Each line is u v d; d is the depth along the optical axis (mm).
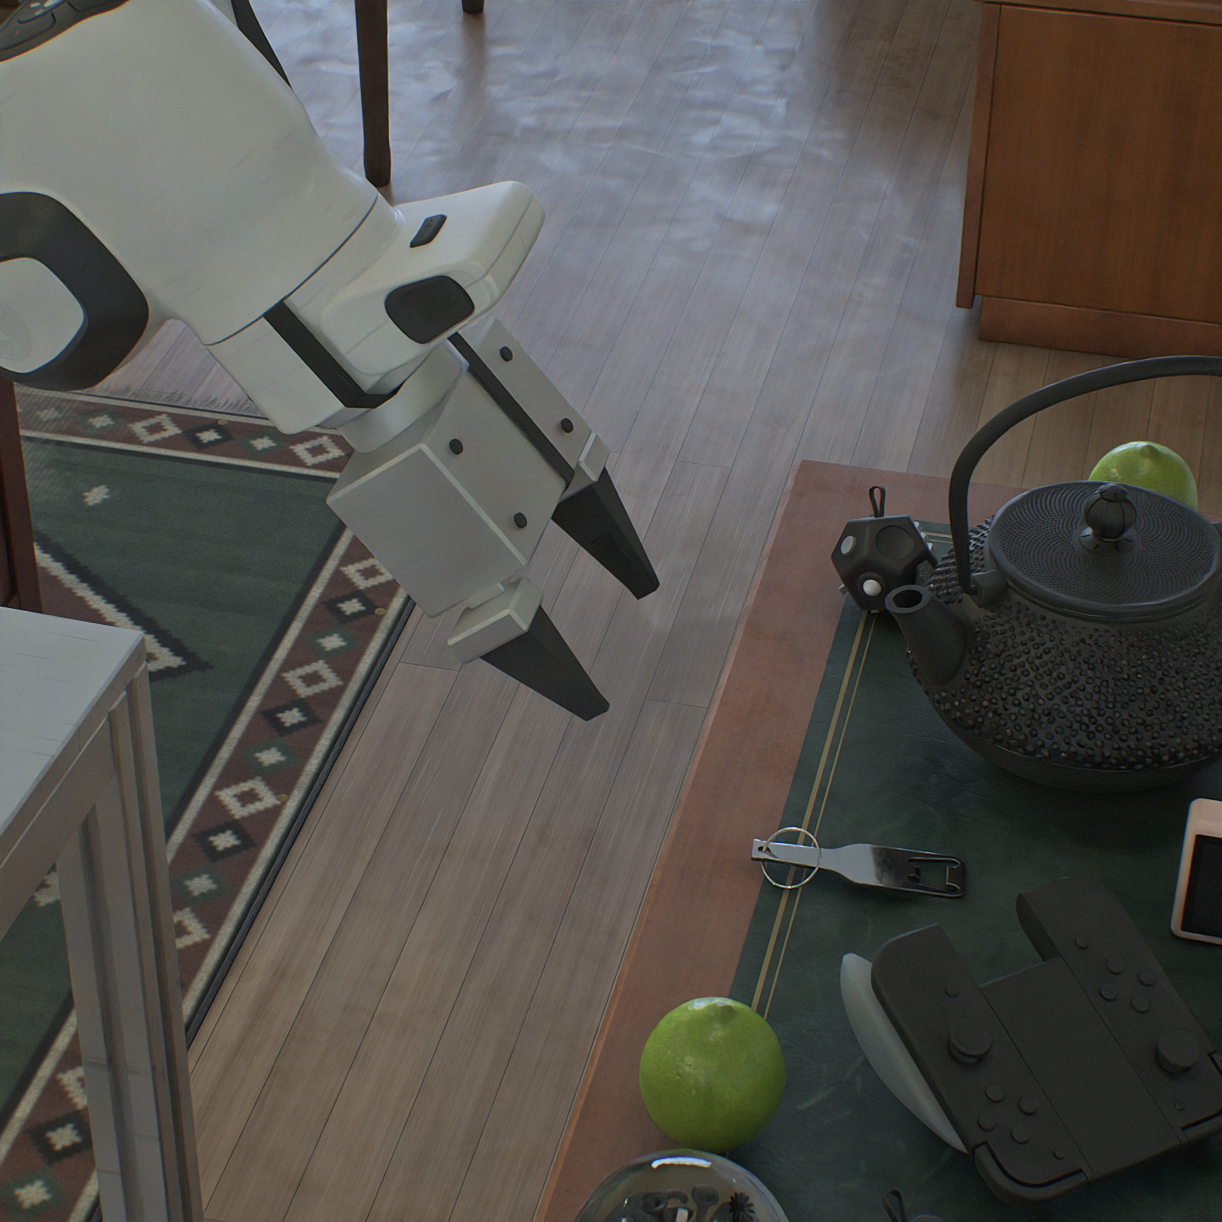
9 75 1011
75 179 1025
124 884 1349
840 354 3398
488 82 4021
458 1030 2438
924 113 3951
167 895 1395
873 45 4138
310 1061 2405
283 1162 2309
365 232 1043
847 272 3567
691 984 1133
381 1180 2294
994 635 1189
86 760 1273
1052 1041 1054
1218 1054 1062
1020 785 1238
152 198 1016
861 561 1315
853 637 1328
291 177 1030
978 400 3313
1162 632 1176
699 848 1202
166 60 1005
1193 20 3146
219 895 2572
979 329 3421
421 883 2596
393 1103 2366
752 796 1231
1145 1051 1058
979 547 1227
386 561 1084
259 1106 2361
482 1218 2262
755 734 1268
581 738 2776
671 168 3802
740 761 1251
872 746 1260
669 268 3571
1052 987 1069
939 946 1073
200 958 2502
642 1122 1070
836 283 3543
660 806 2691
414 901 2575
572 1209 1034
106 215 1030
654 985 1132
